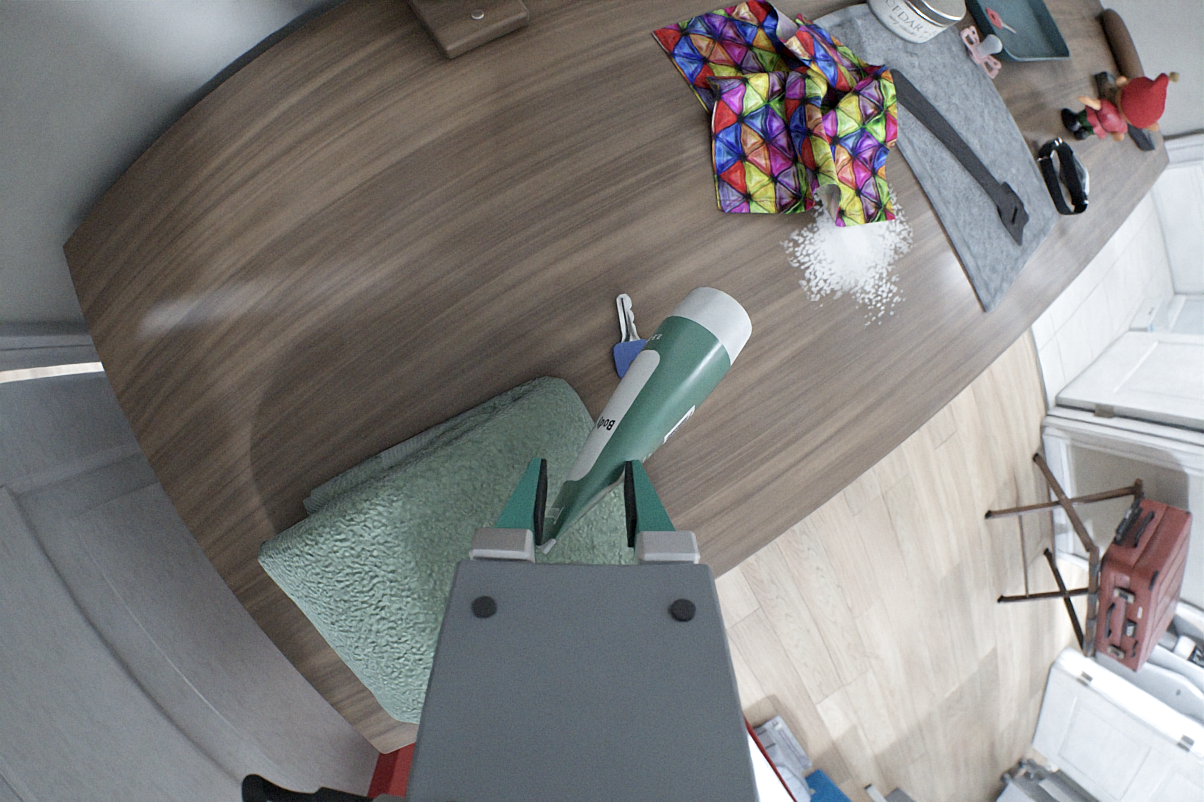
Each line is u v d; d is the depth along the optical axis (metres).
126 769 0.187
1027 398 1.428
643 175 0.267
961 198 0.303
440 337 0.263
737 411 0.299
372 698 0.287
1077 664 1.670
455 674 0.094
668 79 0.260
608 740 0.084
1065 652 1.789
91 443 0.334
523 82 0.246
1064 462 1.407
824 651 1.407
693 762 0.080
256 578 0.261
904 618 1.456
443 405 0.268
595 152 0.261
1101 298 1.474
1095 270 1.445
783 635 1.362
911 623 1.469
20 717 0.121
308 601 0.229
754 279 0.288
